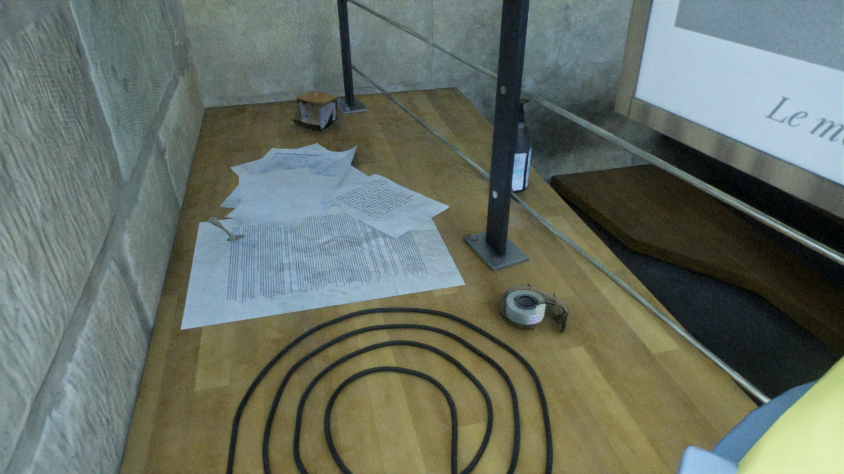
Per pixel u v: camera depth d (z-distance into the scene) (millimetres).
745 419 220
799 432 145
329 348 746
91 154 646
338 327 780
